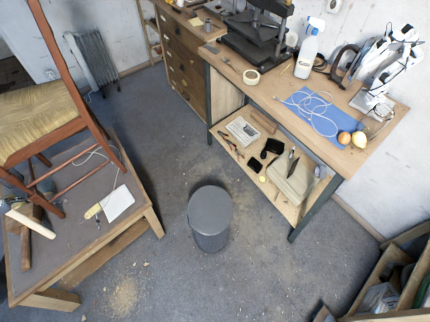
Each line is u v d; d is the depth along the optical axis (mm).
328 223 1595
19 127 854
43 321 1260
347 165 831
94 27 2197
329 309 1290
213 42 1398
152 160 1929
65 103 935
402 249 1409
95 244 1053
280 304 1302
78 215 1132
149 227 1449
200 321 1253
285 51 1288
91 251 1104
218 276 1390
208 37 1439
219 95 1888
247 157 1692
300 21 1309
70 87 825
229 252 1476
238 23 1242
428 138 1038
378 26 1010
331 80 1148
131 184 1241
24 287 945
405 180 1205
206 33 1449
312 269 1415
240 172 1856
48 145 880
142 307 1292
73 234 1074
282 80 1155
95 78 2297
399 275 1271
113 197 1183
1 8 1729
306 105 1029
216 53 1315
